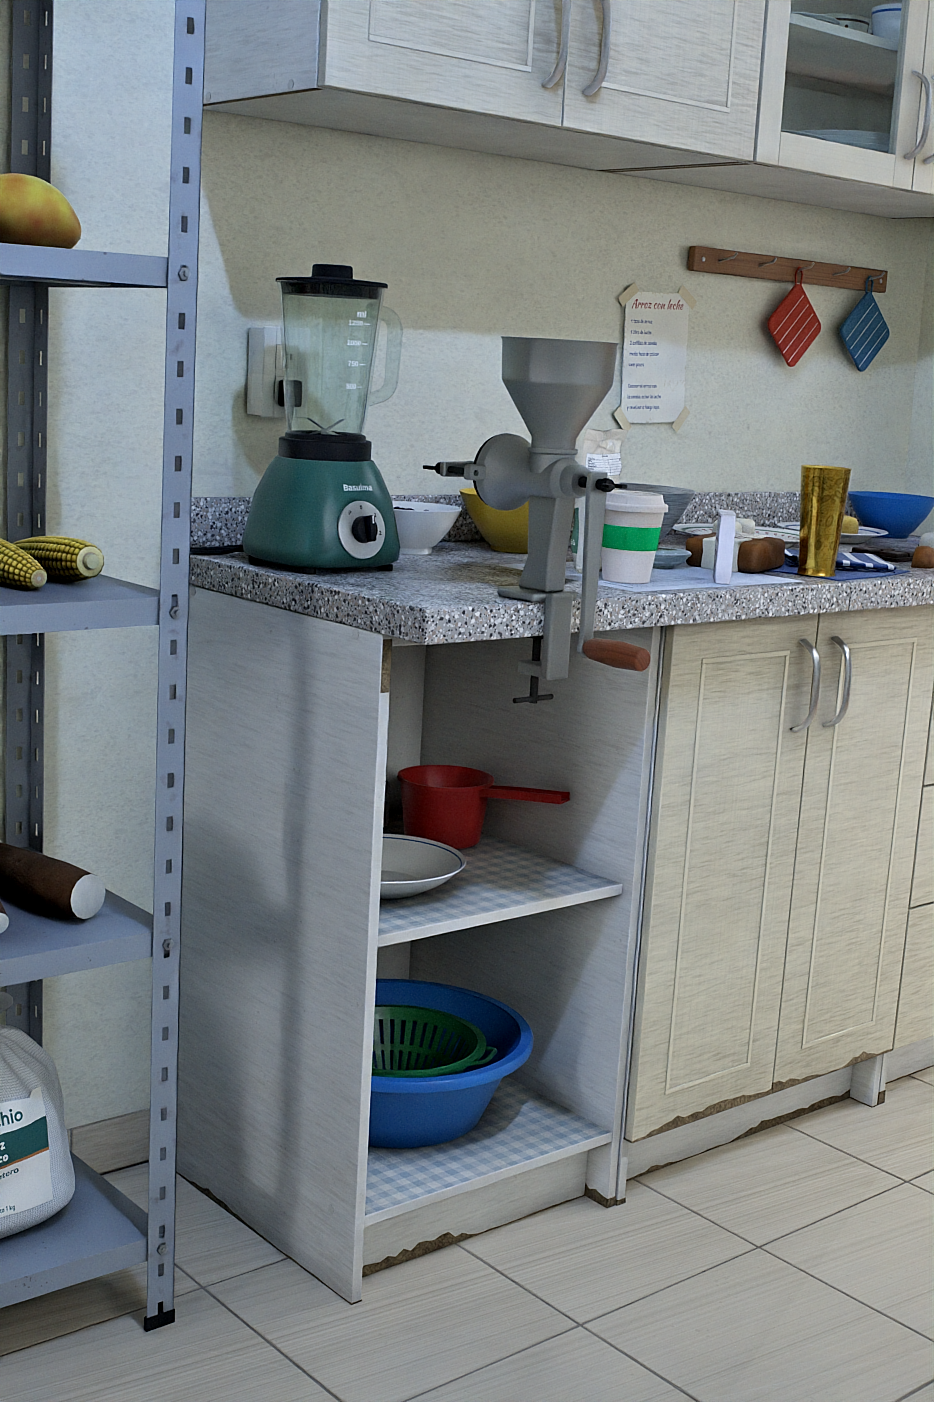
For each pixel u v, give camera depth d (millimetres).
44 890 1945
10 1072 1973
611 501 2183
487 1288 2170
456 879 2295
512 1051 2384
